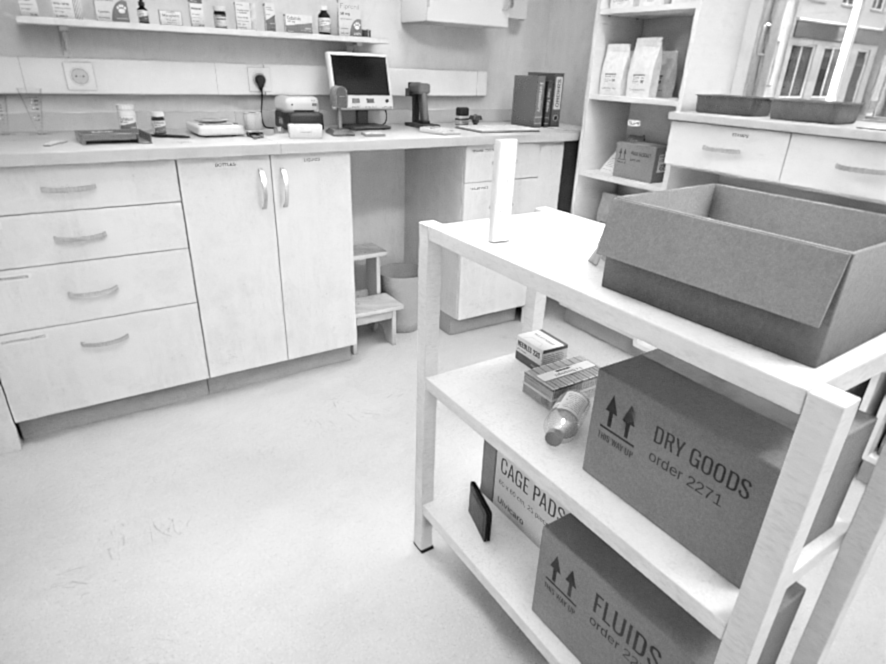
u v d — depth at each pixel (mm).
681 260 705
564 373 1203
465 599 1367
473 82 2739
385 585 1396
